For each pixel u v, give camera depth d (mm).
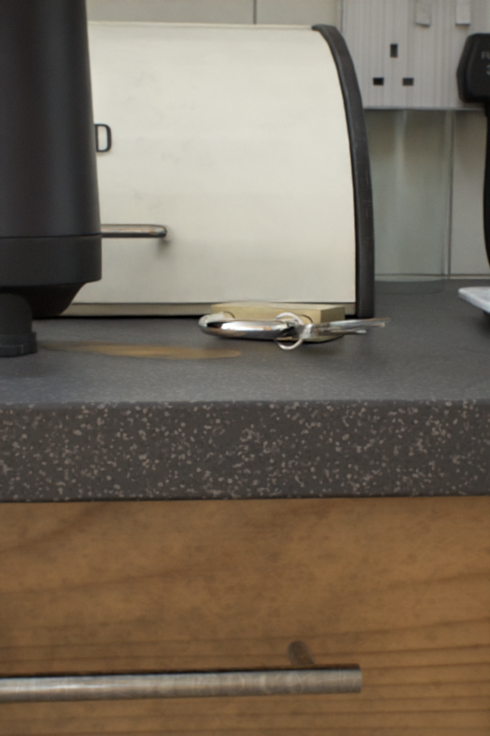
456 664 706
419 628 702
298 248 942
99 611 685
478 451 653
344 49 1012
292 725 702
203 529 685
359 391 667
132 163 940
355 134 961
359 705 704
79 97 772
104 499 638
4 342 767
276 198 945
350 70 993
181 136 951
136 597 686
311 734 703
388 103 1199
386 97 1198
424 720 708
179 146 948
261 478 644
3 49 747
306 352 793
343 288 946
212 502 684
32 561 679
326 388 675
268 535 689
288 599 694
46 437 632
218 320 795
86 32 782
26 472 633
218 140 952
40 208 758
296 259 942
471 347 819
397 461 650
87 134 780
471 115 1241
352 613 698
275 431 642
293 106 972
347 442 646
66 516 678
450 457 652
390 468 650
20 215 754
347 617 698
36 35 752
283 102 973
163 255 932
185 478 641
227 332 791
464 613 704
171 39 1018
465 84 1187
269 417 641
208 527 685
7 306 767
